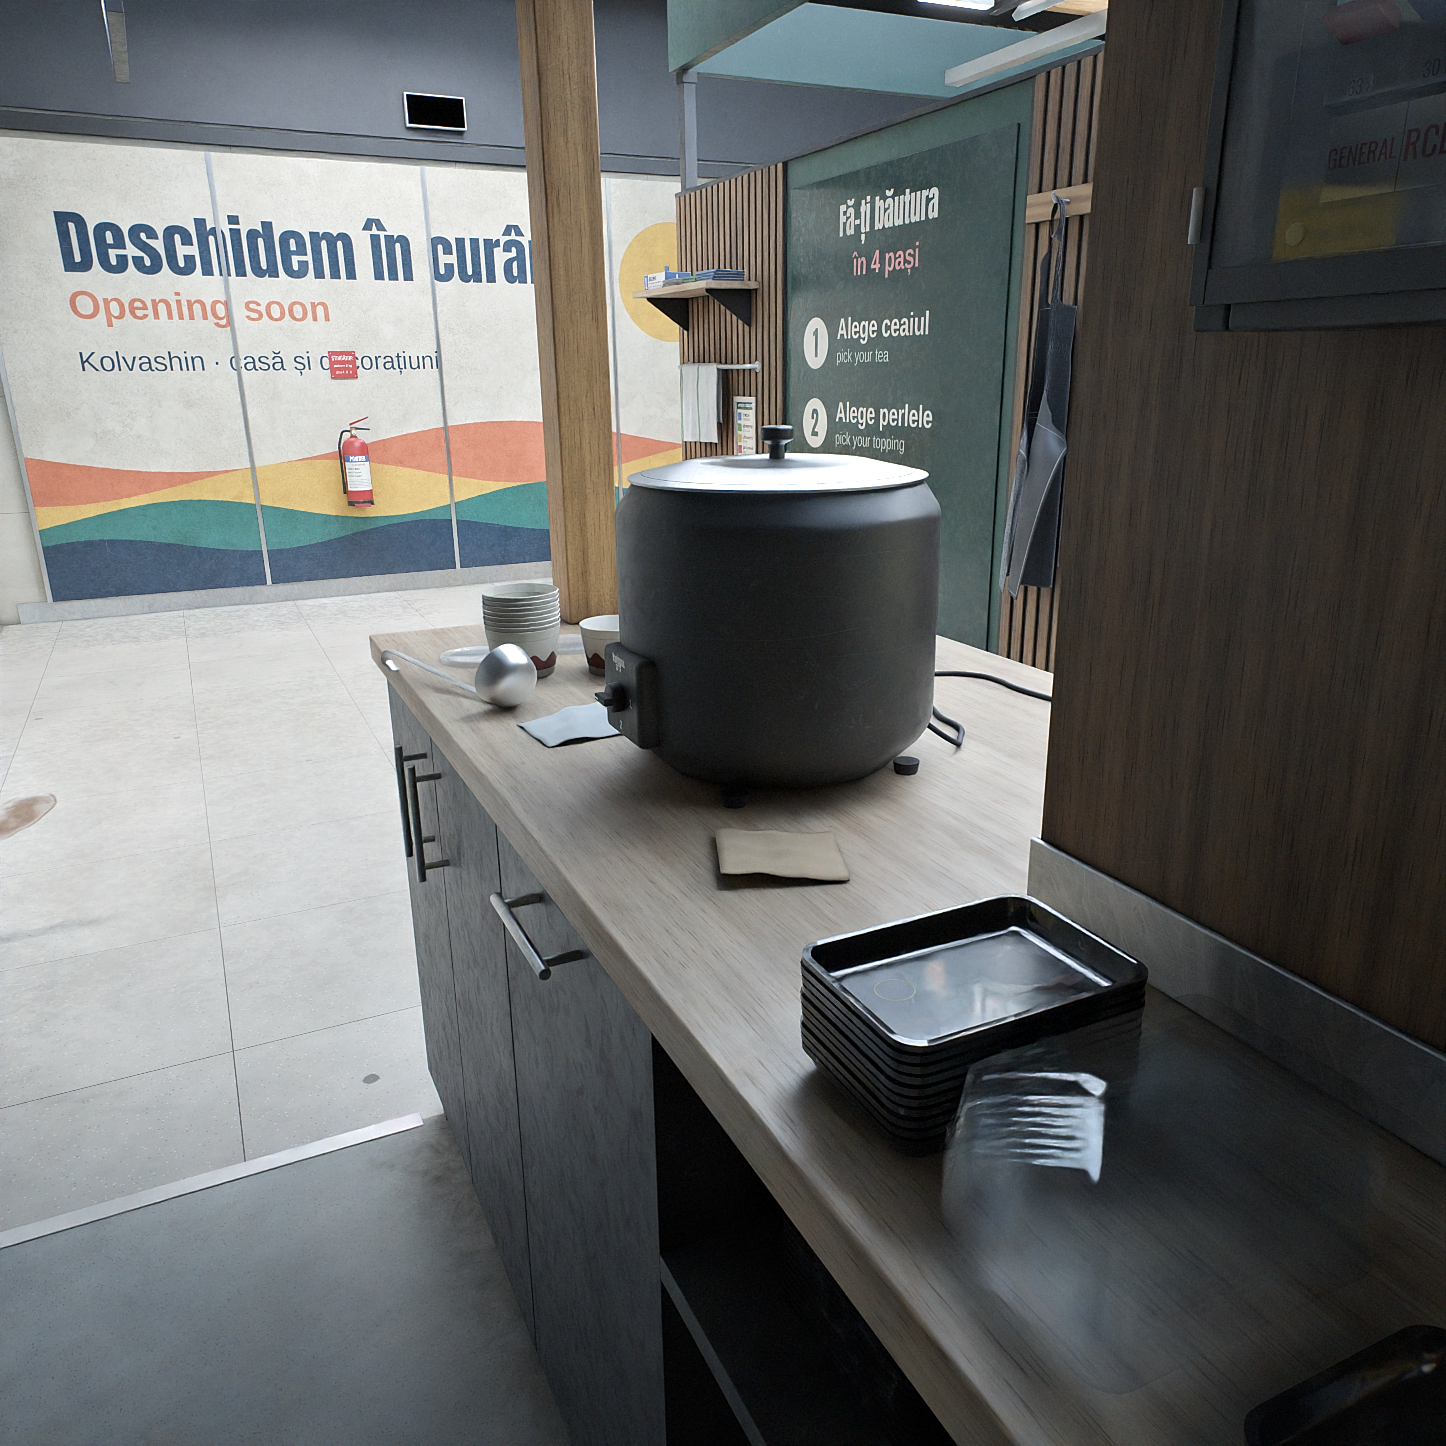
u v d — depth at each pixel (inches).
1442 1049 23.58
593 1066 40.53
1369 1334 19.76
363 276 258.02
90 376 240.78
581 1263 46.54
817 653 40.59
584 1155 43.56
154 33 230.72
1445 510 21.93
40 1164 79.29
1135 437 28.57
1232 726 27.13
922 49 215.43
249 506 260.40
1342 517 23.85
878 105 300.91
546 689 59.44
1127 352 28.43
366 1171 77.85
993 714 54.20
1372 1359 18.35
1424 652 22.69
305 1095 86.06
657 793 44.76
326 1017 96.30
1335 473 23.85
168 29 231.52
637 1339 40.29
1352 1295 20.56
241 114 240.46
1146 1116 25.35
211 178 240.65
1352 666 24.12
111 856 129.00
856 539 39.78
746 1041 28.29
